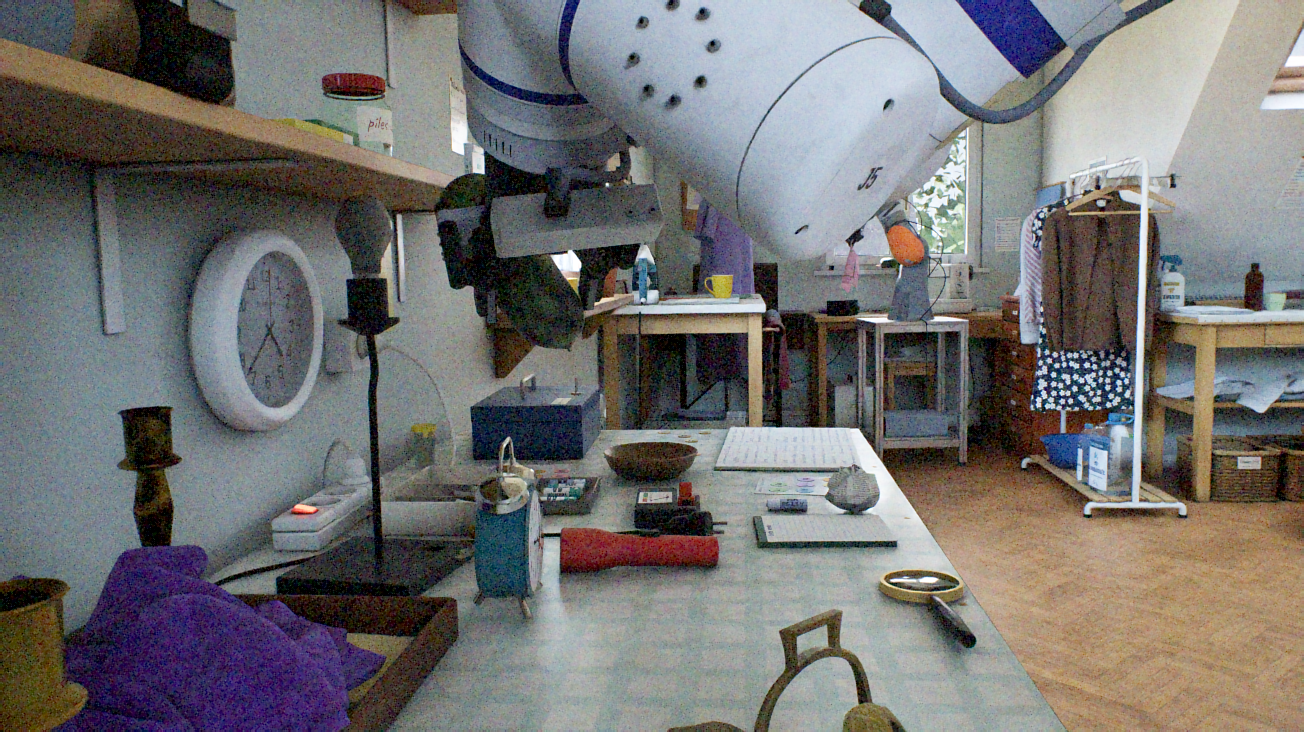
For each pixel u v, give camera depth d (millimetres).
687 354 6065
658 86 379
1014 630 2655
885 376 5729
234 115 671
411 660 670
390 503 1084
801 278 5948
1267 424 4580
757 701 657
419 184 1078
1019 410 4891
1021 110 456
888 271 5850
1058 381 4348
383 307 914
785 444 1554
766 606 839
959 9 452
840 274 5880
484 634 788
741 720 630
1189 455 4367
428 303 1700
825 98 344
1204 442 3974
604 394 3798
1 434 722
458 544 986
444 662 733
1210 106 3787
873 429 4783
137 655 549
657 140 397
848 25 359
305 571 907
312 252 1246
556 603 857
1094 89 4869
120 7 630
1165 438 4631
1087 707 2191
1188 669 2381
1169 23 4004
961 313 5483
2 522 722
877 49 353
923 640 757
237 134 676
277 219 1153
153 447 695
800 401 6028
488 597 830
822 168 349
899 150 388
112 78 542
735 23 362
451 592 892
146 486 700
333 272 1309
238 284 970
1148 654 2476
